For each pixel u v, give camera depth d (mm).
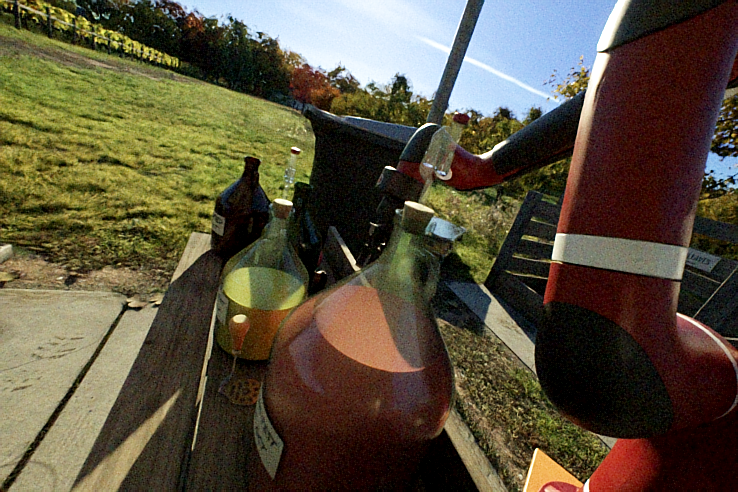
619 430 307
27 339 1181
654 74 293
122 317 1383
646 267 287
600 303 300
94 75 9116
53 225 1869
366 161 2051
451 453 445
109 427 433
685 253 294
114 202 2279
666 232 284
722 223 2677
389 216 670
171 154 3957
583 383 309
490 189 15298
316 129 1989
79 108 4895
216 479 410
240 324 469
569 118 512
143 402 474
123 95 7510
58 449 909
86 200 2235
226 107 14371
